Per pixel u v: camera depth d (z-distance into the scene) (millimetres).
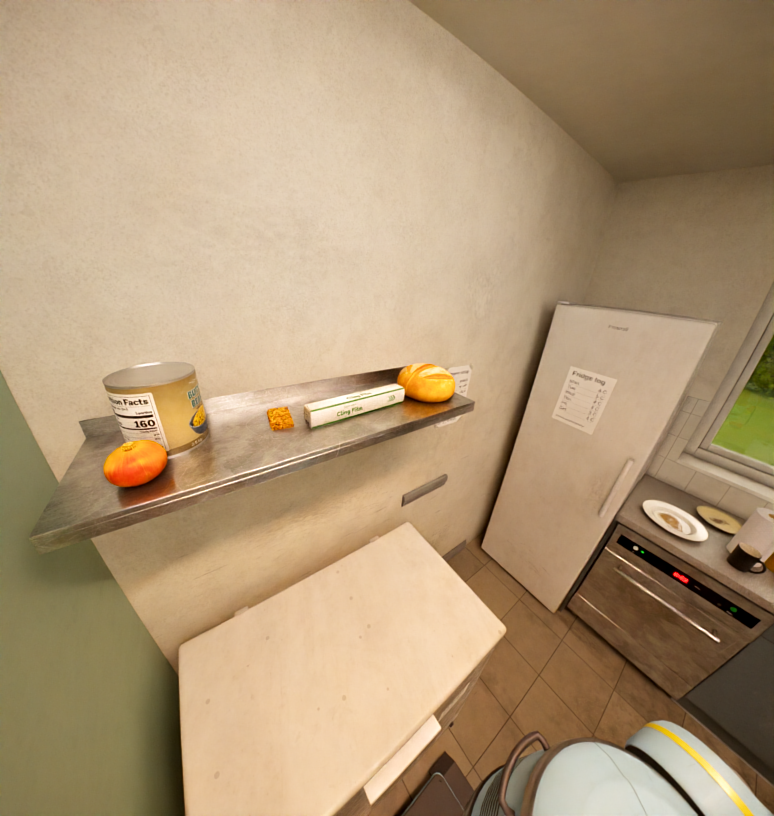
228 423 642
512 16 589
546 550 1626
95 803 390
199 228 538
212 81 461
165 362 565
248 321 660
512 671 1414
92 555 614
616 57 658
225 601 948
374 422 684
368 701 710
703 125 859
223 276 595
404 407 775
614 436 1228
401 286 878
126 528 668
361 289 801
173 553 768
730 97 706
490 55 717
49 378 488
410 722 674
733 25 500
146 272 517
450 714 1007
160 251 517
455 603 961
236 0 431
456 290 1028
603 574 1428
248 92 496
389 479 1232
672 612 1180
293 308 710
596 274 1656
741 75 621
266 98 515
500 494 1849
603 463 1287
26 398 477
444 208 858
